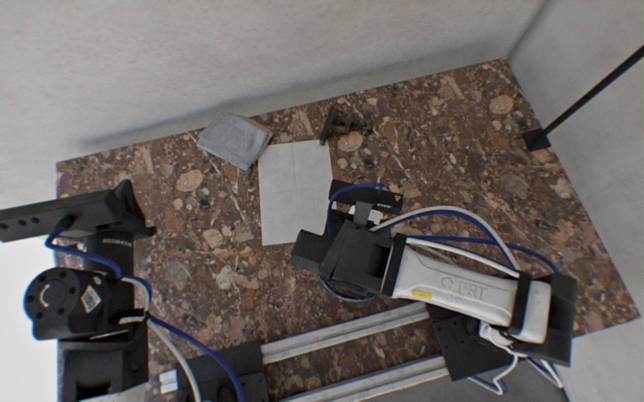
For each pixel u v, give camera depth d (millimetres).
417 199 933
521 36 1166
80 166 982
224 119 1008
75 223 364
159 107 991
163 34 772
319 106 1032
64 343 367
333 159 975
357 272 409
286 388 792
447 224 909
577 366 1358
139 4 692
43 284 345
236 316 844
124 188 503
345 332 797
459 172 956
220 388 646
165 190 954
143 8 702
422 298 400
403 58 1097
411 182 949
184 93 966
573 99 1039
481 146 980
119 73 838
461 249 396
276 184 953
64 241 912
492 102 1026
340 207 929
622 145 926
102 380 378
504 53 1234
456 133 995
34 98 836
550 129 905
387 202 557
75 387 372
